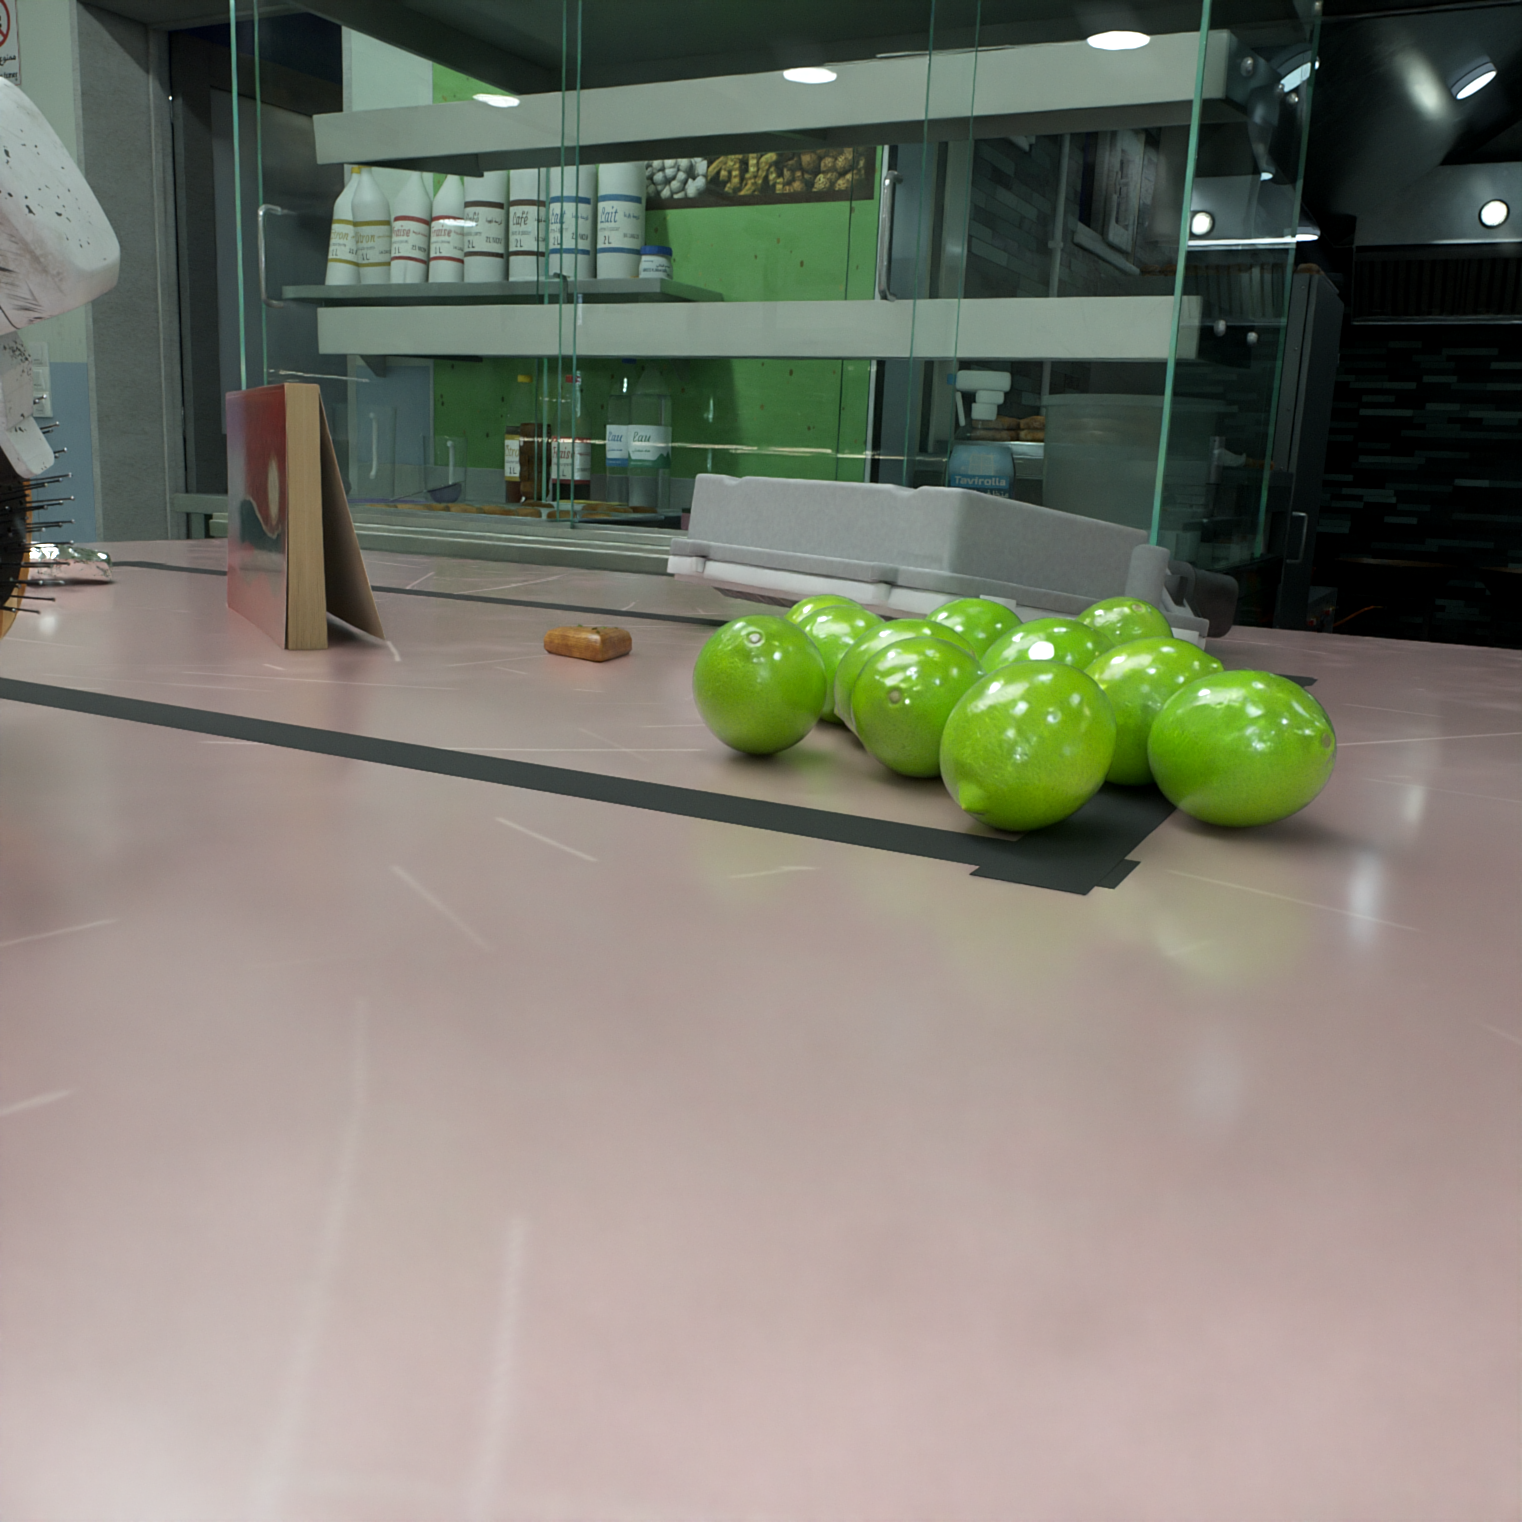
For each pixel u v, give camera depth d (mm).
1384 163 6554
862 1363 177
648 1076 257
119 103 3998
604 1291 190
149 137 4097
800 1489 155
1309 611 5064
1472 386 7573
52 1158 219
